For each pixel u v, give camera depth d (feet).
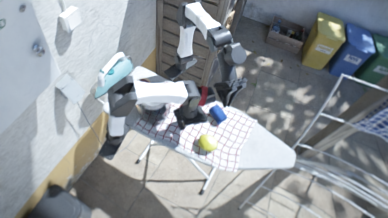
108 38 4.070
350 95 6.459
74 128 3.826
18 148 2.530
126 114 2.289
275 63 7.862
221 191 4.426
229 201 4.211
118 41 4.422
